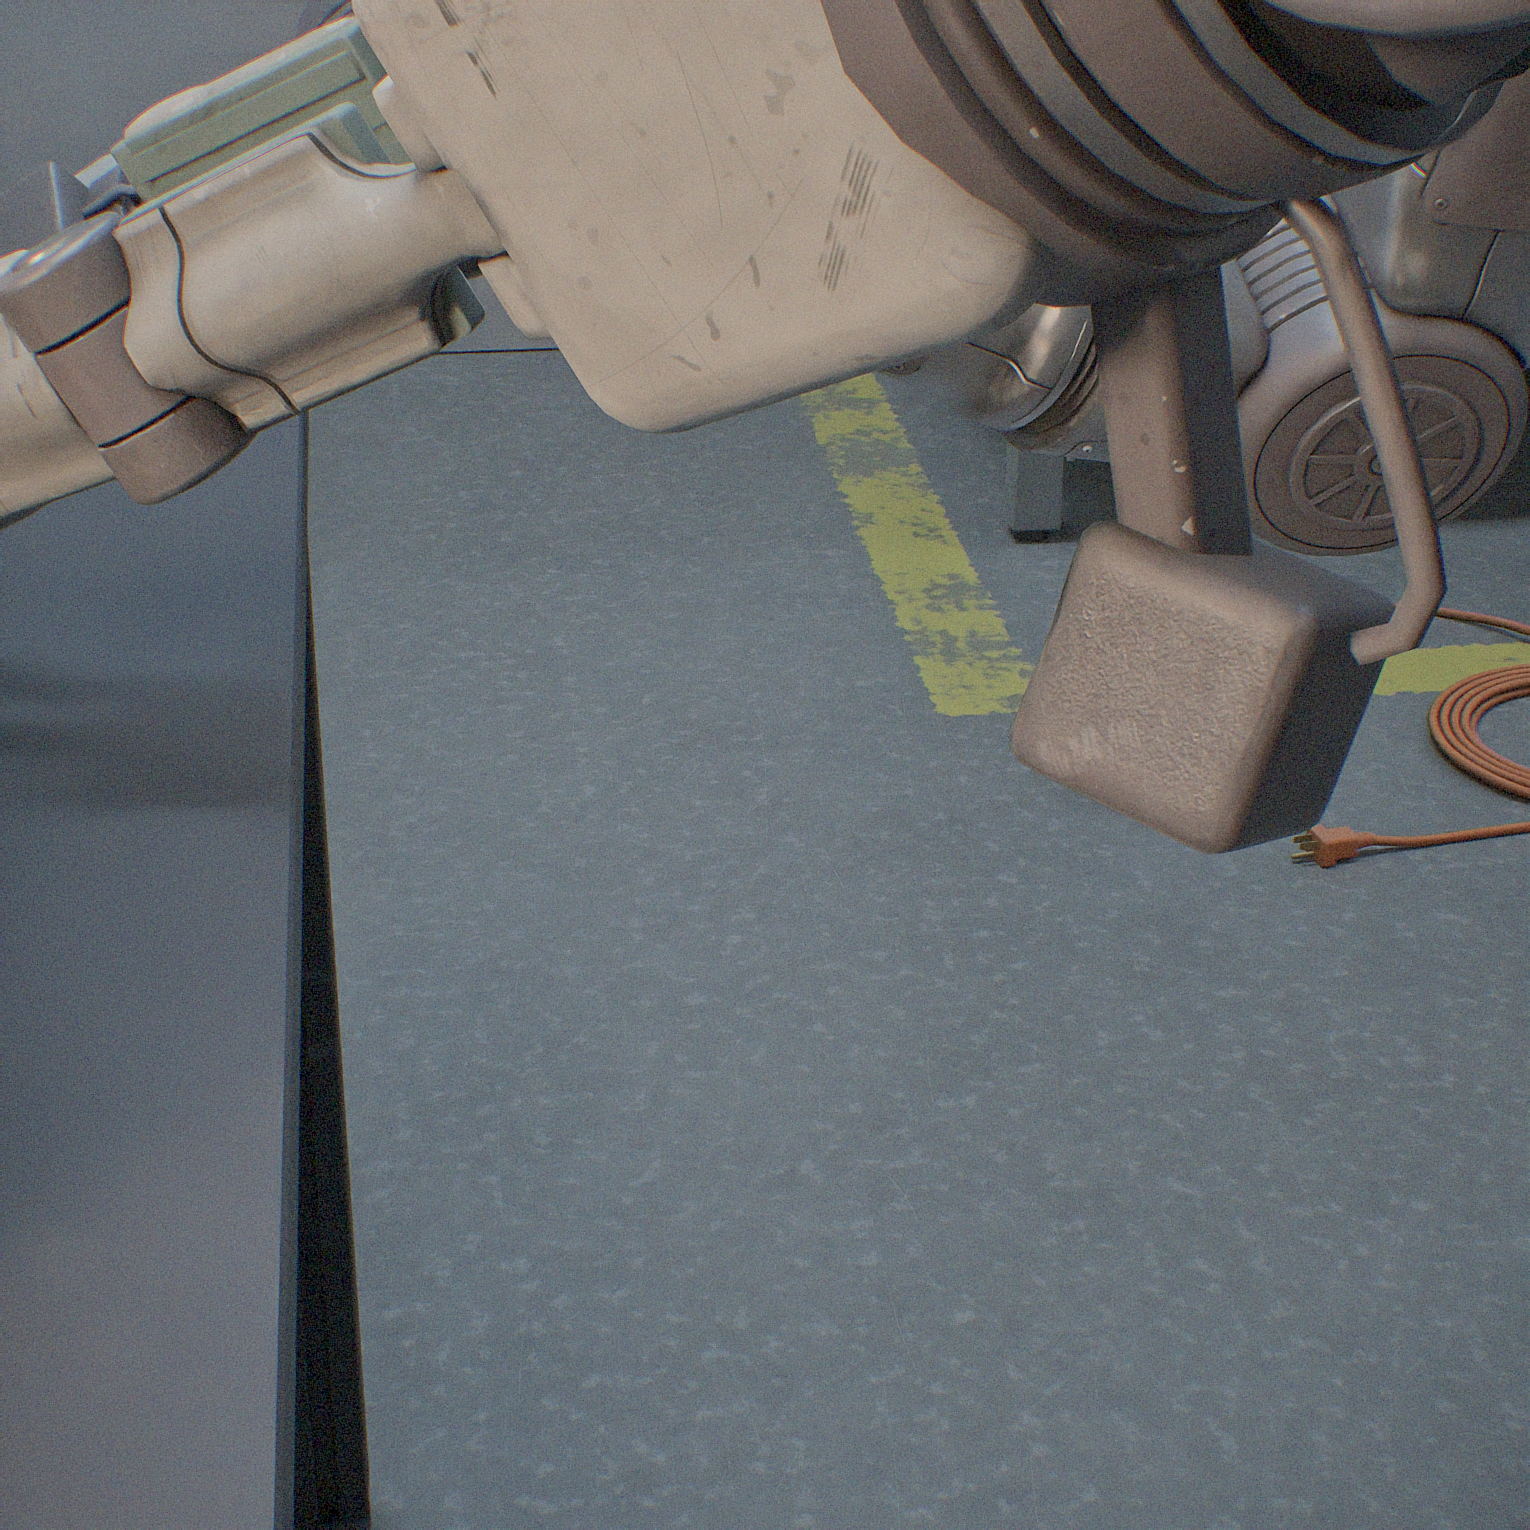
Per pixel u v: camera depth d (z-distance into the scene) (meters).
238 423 0.295
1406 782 2.581
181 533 1.007
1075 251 0.238
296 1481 1.652
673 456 3.324
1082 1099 2.113
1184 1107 2.104
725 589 2.971
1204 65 0.219
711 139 0.237
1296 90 0.228
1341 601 0.259
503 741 2.647
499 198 0.252
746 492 3.221
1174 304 0.252
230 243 0.279
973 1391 1.812
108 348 0.287
